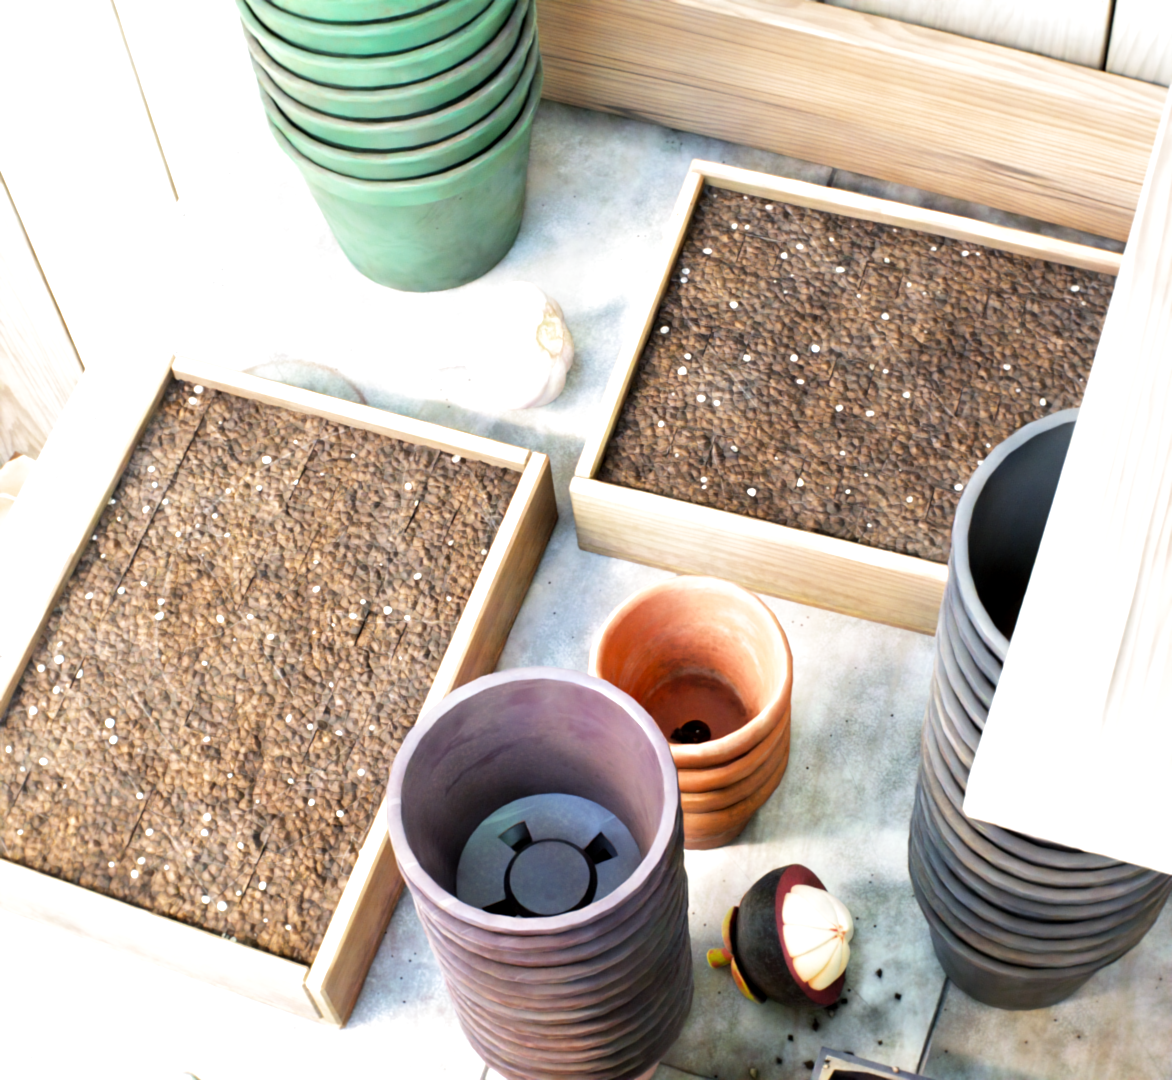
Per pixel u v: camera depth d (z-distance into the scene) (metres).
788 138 1.154
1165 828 0.506
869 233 1.085
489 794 0.795
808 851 0.988
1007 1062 0.936
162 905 0.943
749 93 1.134
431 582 1.009
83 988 0.975
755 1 1.089
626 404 1.047
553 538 1.069
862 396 1.042
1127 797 0.510
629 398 1.049
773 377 1.049
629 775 0.770
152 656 0.999
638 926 0.739
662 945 0.781
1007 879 0.794
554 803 0.807
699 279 1.079
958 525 0.687
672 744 0.868
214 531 1.028
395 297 1.140
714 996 0.959
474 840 0.801
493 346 1.067
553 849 0.796
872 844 0.988
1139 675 0.524
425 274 1.119
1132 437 0.555
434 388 1.113
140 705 0.988
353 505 1.030
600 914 0.709
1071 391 1.038
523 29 1.022
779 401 1.042
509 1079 0.870
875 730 1.013
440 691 0.973
